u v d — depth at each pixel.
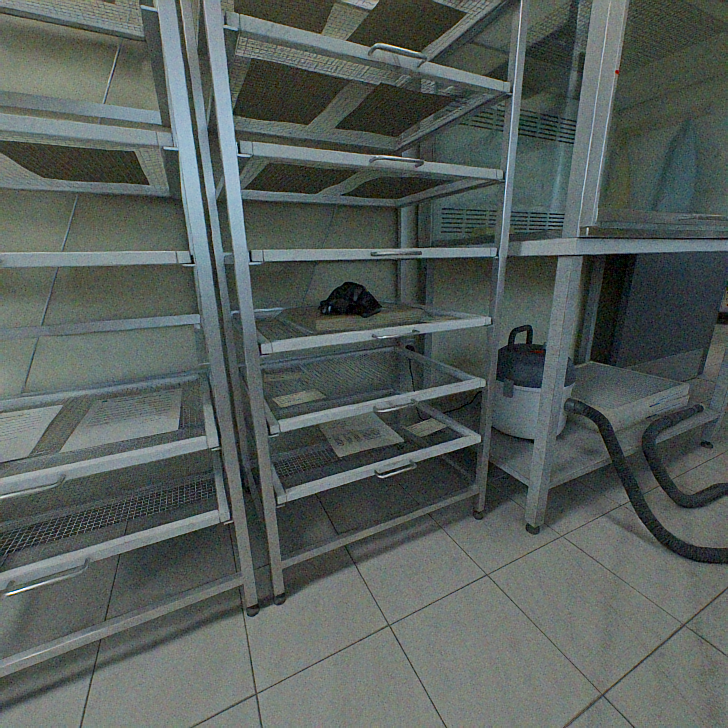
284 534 1.100
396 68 0.692
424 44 0.949
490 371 0.999
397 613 0.847
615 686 0.695
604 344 2.126
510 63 0.806
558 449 1.215
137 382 1.051
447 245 1.229
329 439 1.075
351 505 1.223
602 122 0.734
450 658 0.750
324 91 0.801
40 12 0.784
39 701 0.692
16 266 0.520
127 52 0.898
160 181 0.992
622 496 1.237
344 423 1.180
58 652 0.677
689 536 1.057
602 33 0.711
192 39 0.911
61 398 0.975
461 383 0.980
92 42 0.866
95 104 0.877
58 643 0.679
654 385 1.533
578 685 0.698
